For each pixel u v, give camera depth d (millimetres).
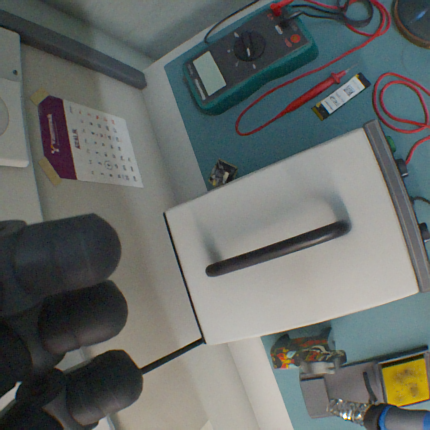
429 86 342
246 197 289
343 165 253
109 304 67
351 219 250
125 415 268
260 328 283
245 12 449
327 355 321
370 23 370
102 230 58
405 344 356
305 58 392
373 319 376
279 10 379
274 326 277
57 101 349
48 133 322
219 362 428
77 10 482
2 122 227
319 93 398
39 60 341
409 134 357
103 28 553
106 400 64
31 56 330
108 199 371
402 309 360
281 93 427
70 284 56
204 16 620
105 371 67
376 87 370
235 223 293
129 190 410
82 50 399
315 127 408
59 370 68
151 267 391
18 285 52
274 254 242
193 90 441
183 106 493
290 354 355
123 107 465
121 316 69
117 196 387
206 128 476
